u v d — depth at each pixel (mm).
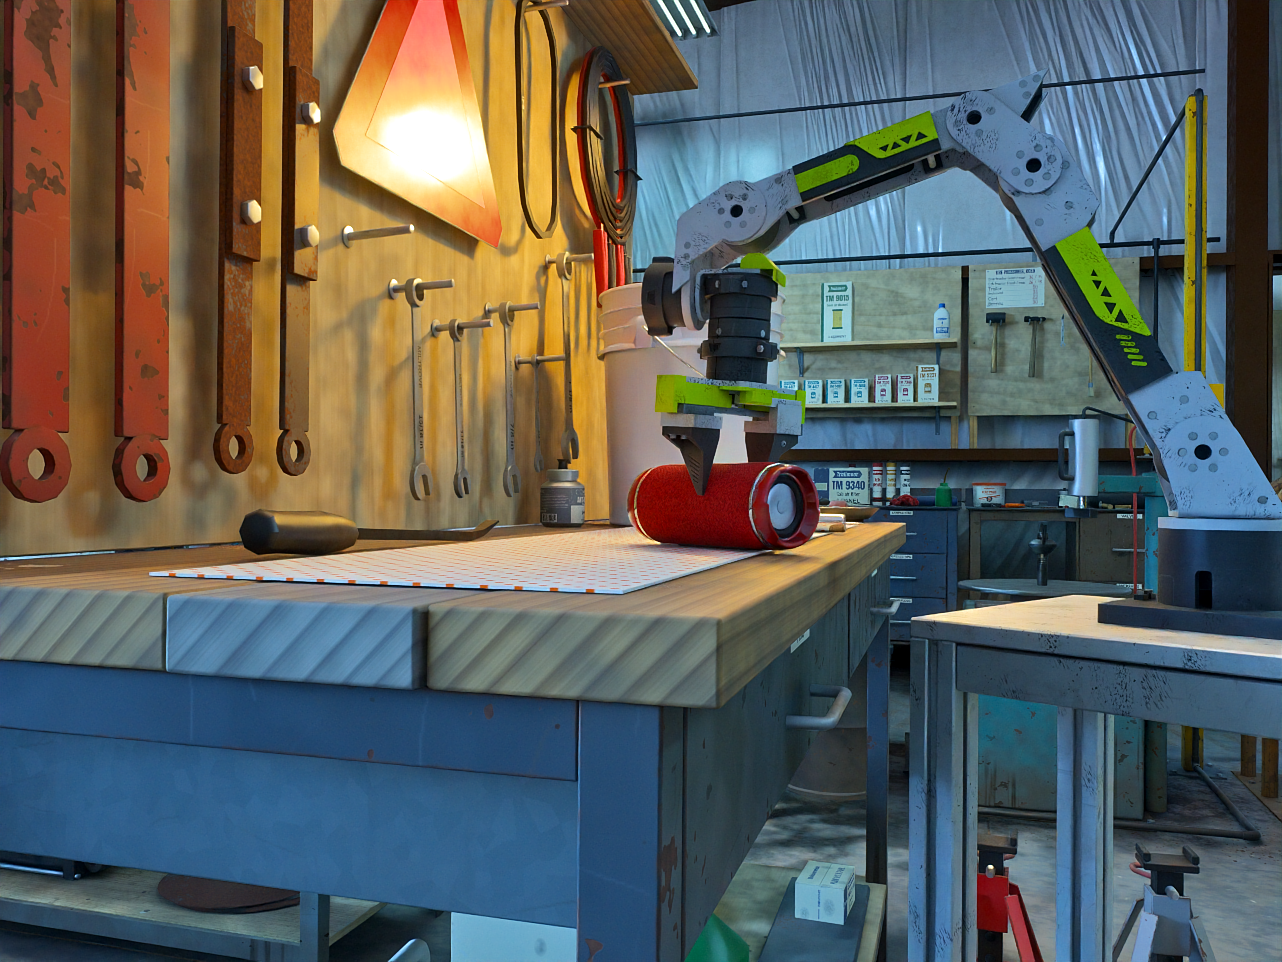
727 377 949
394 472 1284
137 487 822
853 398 5843
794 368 6130
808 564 806
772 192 933
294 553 822
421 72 1291
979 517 5270
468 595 548
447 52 1356
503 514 1594
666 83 2191
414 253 1327
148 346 834
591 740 480
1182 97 5758
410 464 1321
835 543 1164
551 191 1772
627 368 1628
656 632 462
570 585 573
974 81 6070
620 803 476
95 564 738
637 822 474
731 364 948
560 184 1811
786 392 1014
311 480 1119
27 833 645
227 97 934
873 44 6236
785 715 813
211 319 967
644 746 473
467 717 500
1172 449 817
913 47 6172
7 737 650
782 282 966
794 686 858
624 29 1938
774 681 763
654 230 6615
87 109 828
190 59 938
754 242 950
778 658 779
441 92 1341
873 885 2050
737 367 947
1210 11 5731
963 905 848
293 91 1018
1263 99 5461
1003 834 2998
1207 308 5710
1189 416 818
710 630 455
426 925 2329
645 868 472
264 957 1963
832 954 1711
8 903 2138
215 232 972
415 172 1279
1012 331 5788
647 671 463
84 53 825
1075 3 5927
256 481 1031
